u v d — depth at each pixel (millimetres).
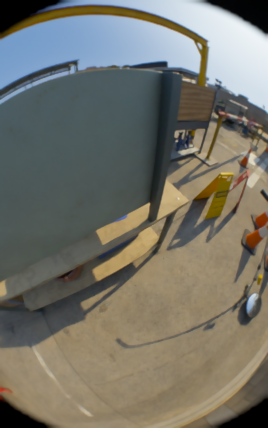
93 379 510
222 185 1186
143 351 741
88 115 167
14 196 182
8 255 255
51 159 187
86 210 335
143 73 139
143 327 885
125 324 903
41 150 164
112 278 1152
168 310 966
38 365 471
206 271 1148
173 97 178
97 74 114
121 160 280
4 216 188
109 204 371
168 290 1075
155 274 1168
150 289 1089
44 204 242
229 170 2153
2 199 165
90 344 766
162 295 1051
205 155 2350
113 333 850
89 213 350
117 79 135
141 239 1120
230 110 4237
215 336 738
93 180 279
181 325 869
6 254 247
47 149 170
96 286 1103
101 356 698
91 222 383
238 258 1183
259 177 2142
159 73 146
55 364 549
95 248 499
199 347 701
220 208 1427
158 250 1268
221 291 1007
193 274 1144
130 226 553
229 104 4030
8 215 194
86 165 241
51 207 260
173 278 1137
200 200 1675
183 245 1325
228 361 496
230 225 1439
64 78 96
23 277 406
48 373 438
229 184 1196
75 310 955
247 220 1472
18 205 199
